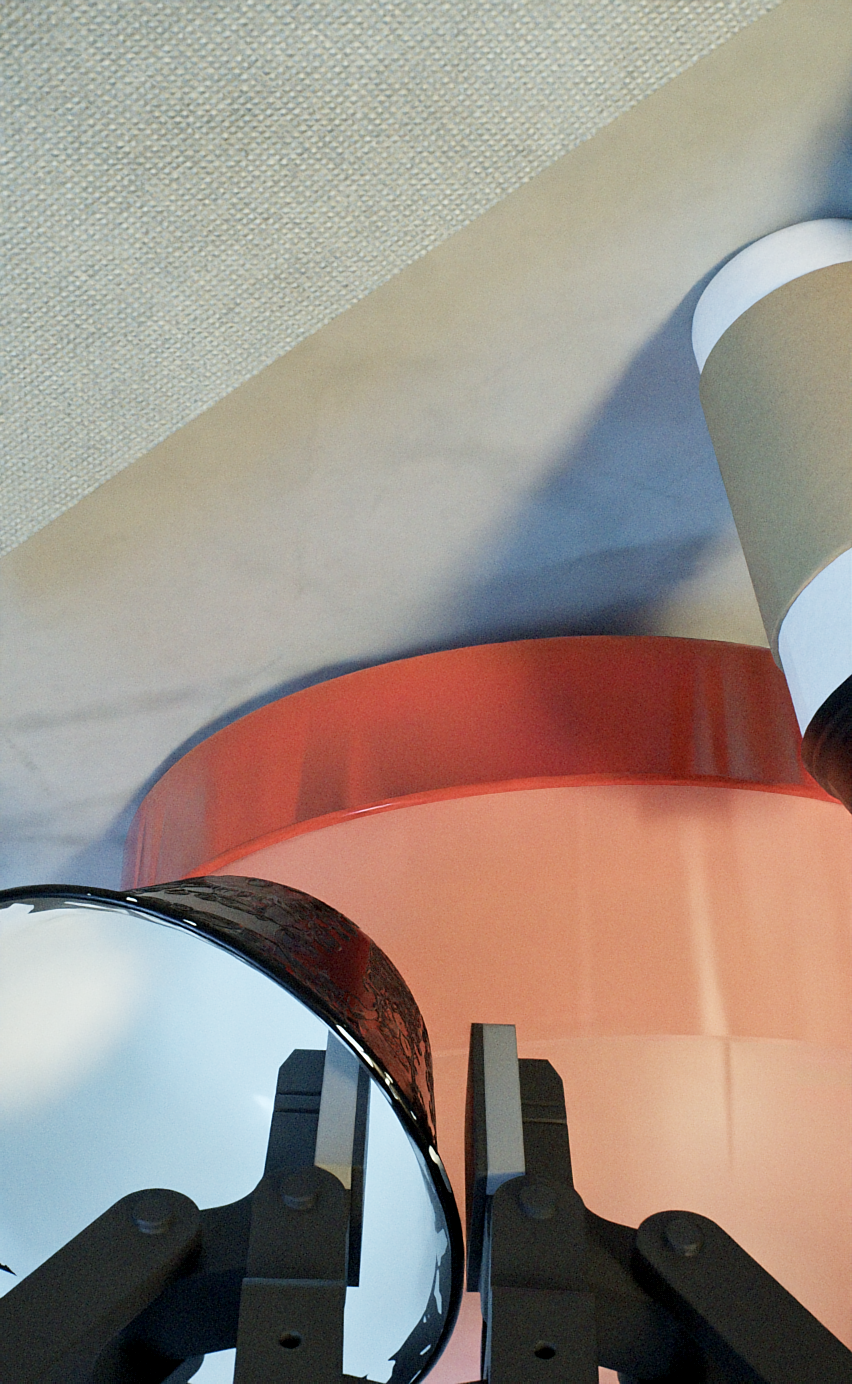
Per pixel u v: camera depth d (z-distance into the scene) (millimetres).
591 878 337
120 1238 201
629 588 396
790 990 329
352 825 359
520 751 347
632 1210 308
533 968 329
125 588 349
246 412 310
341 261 236
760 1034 322
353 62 207
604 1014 322
